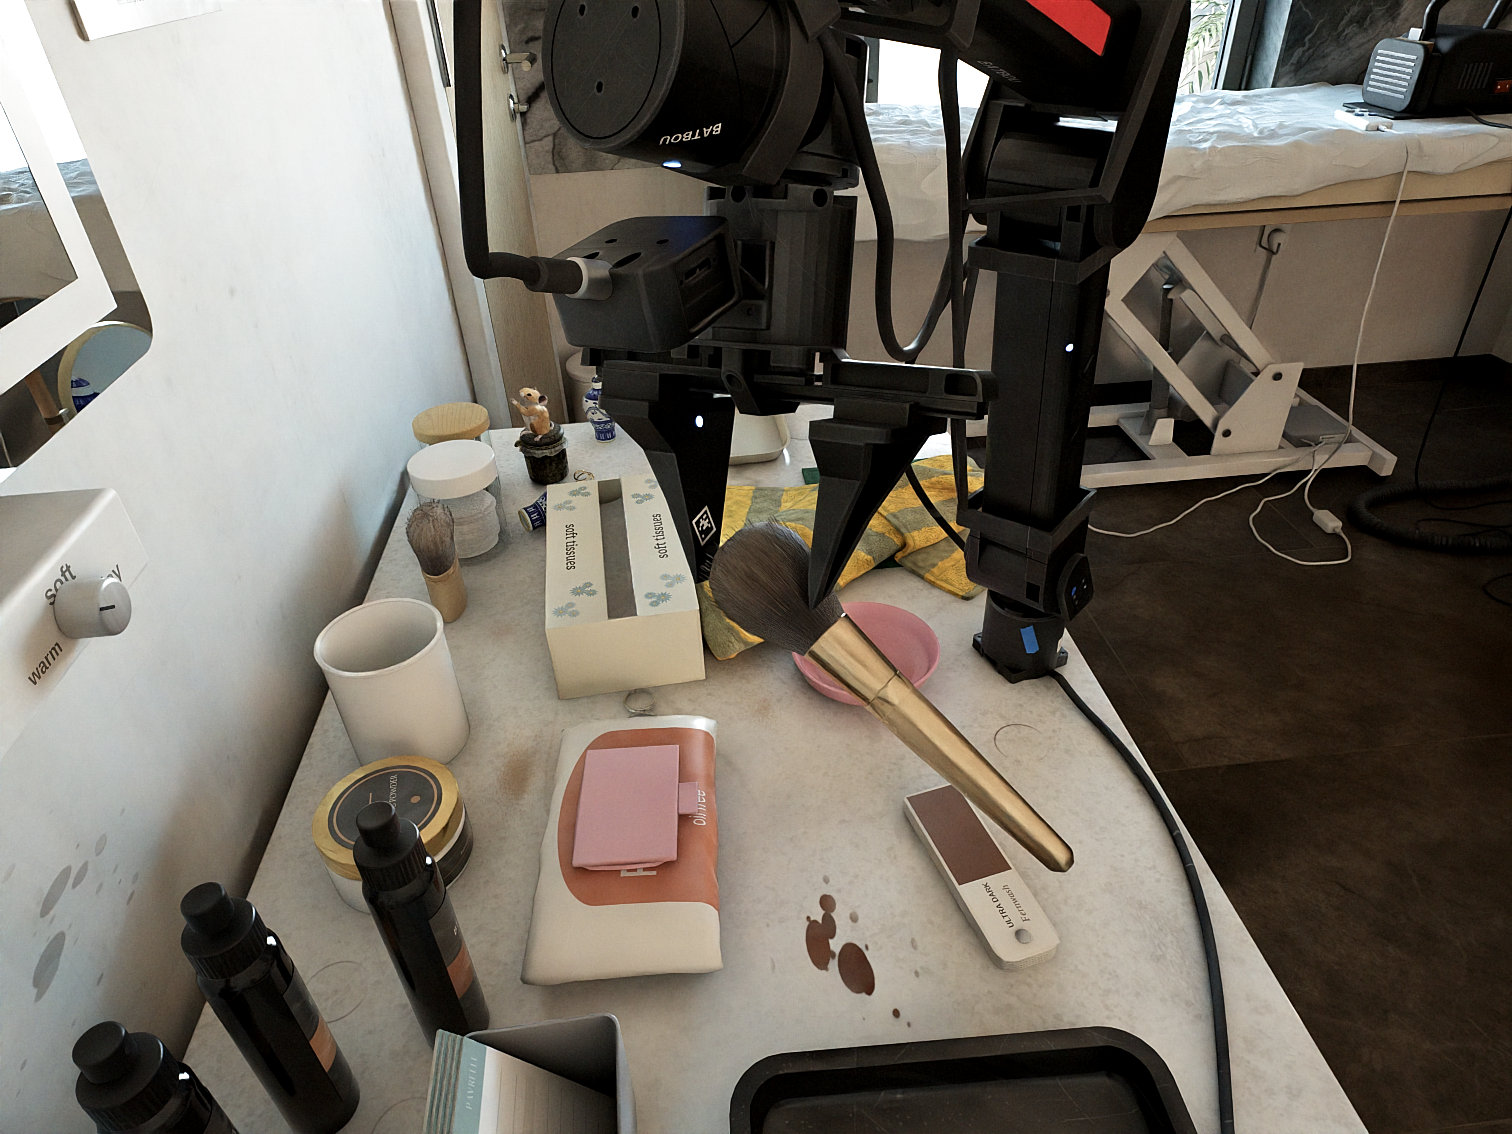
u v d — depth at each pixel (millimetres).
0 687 327
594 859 540
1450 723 1697
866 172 332
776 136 304
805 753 678
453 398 1344
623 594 757
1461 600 1984
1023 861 594
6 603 336
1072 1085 478
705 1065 497
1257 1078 480
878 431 315
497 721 717
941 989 527
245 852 638
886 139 1791
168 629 569
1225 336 2475
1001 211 523
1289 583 2056
